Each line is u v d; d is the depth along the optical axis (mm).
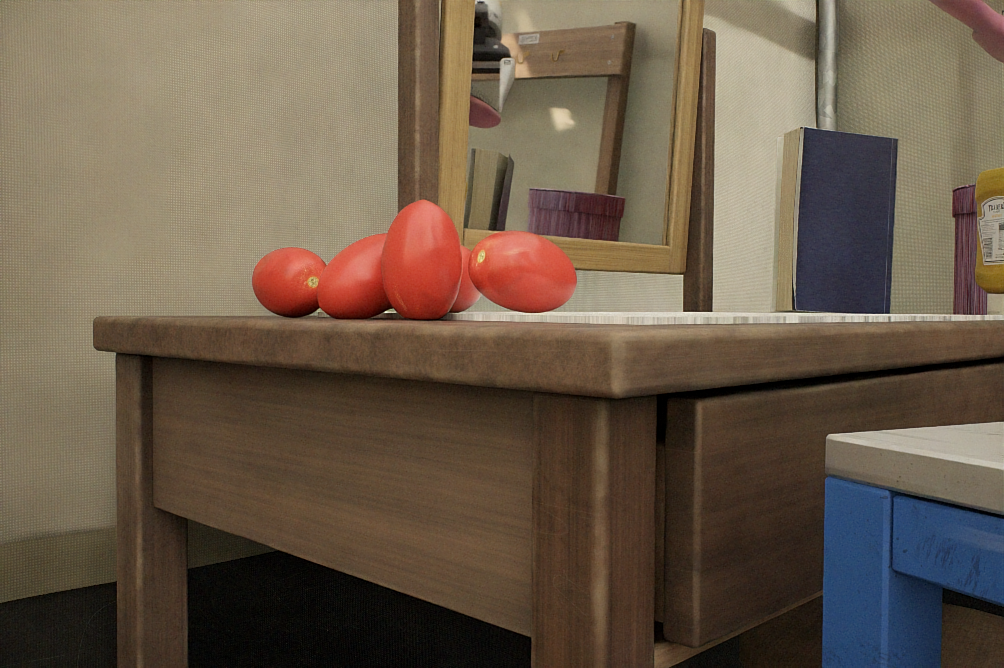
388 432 485
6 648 718
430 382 461
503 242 561
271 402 564
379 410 490
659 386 364
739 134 1457
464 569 446
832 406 479
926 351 561
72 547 744
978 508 295
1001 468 287
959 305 1075
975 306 1047
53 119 731
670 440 401
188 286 803
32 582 726
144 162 777
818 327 464
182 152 796
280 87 860
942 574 308
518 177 955
